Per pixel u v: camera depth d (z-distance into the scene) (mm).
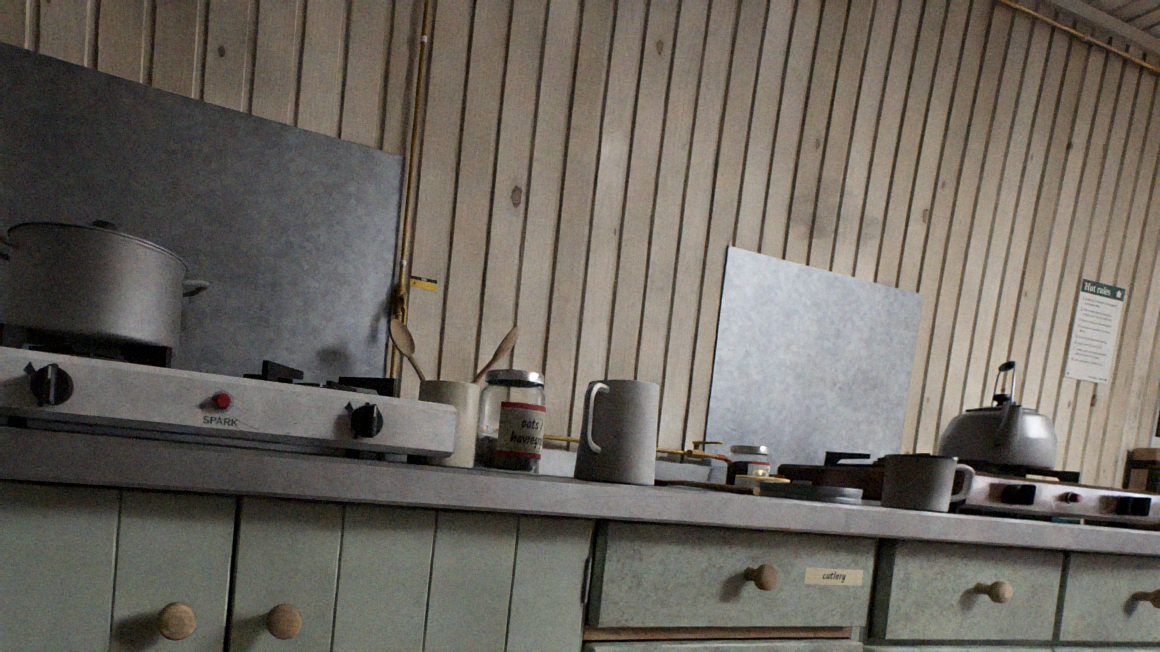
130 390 618
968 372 1785
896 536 787
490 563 637
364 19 1139
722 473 1489
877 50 1571
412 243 1205
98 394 608
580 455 787
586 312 1345
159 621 505
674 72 1377
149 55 1031
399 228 1189
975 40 1679
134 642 526
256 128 1084
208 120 1057
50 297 663
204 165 1059
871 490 1197
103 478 472
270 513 557
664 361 1434
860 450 1659
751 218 1482
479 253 1249
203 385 641
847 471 1239
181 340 1067
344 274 1154
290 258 1119
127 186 1022
